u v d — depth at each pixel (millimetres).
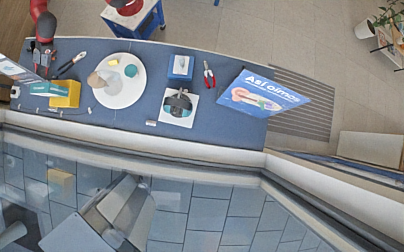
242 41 1551
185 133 939
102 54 844
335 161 1410
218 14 1501
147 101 900
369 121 1871
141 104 897
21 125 768
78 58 811
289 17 1605
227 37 1529
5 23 799
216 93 947
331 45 1704
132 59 823
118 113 882
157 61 892
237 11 1524
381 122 1925
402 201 249
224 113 960
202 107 942
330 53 1706
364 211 334
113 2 632
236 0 1514
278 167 842
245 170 923
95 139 853
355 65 1780
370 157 1302
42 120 794
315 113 1708
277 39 1599
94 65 842
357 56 1782
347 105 1783
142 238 792
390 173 876
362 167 1158
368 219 313
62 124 817
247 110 912
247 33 1552
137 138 886
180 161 874
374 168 1033
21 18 949
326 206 443
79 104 845
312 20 1649
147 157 844
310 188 581
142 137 889
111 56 805
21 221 1315
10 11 798
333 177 491
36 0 415
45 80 747
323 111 1723
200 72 928
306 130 1702
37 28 453
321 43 1680
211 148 942
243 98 775
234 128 973
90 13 1321
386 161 1110
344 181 442
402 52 1404
